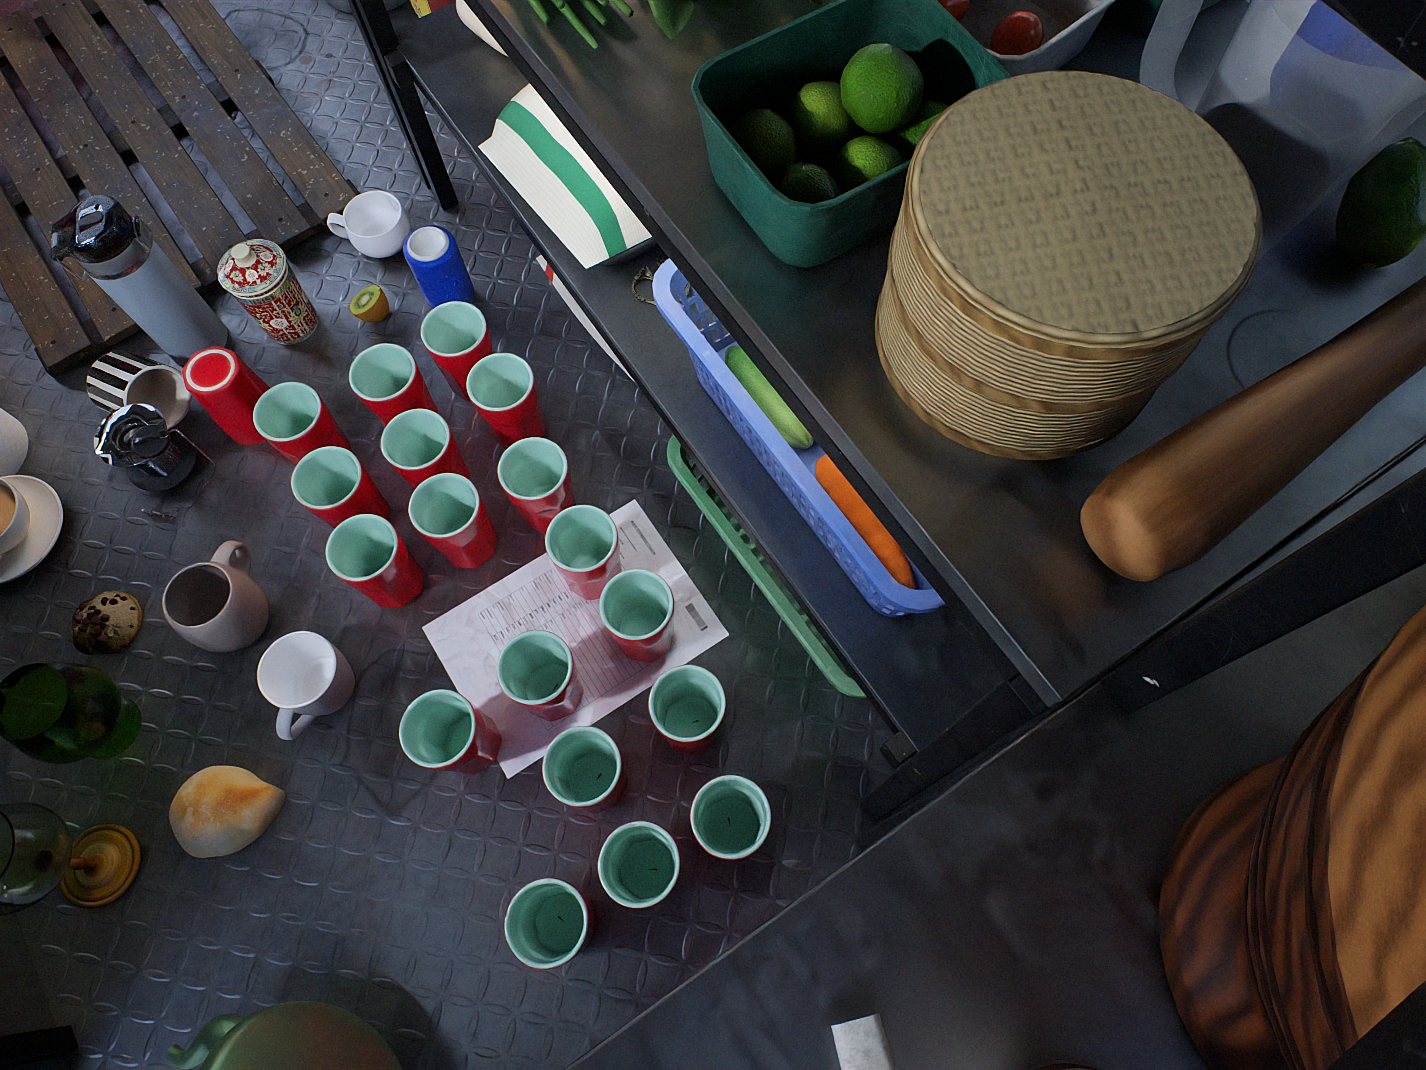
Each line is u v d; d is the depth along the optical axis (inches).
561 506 43.72
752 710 42.73
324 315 51.17
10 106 55.67
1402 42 7.64
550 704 38.80
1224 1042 14.80
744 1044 15.79
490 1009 38.30
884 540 33.15
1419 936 8.13
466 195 54.15
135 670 43.85
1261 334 20.88
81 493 47.34
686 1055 15.74
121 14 58.42
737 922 39.39
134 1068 37.68
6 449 46.89
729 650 43.80
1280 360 20.62
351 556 42.93
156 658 44.06
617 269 39.08
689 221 22.29
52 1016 38.43
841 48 22.45
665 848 40.12
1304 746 12.02
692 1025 15.90
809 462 35.42
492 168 41.21
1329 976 9.67
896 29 22.45
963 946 16.30
